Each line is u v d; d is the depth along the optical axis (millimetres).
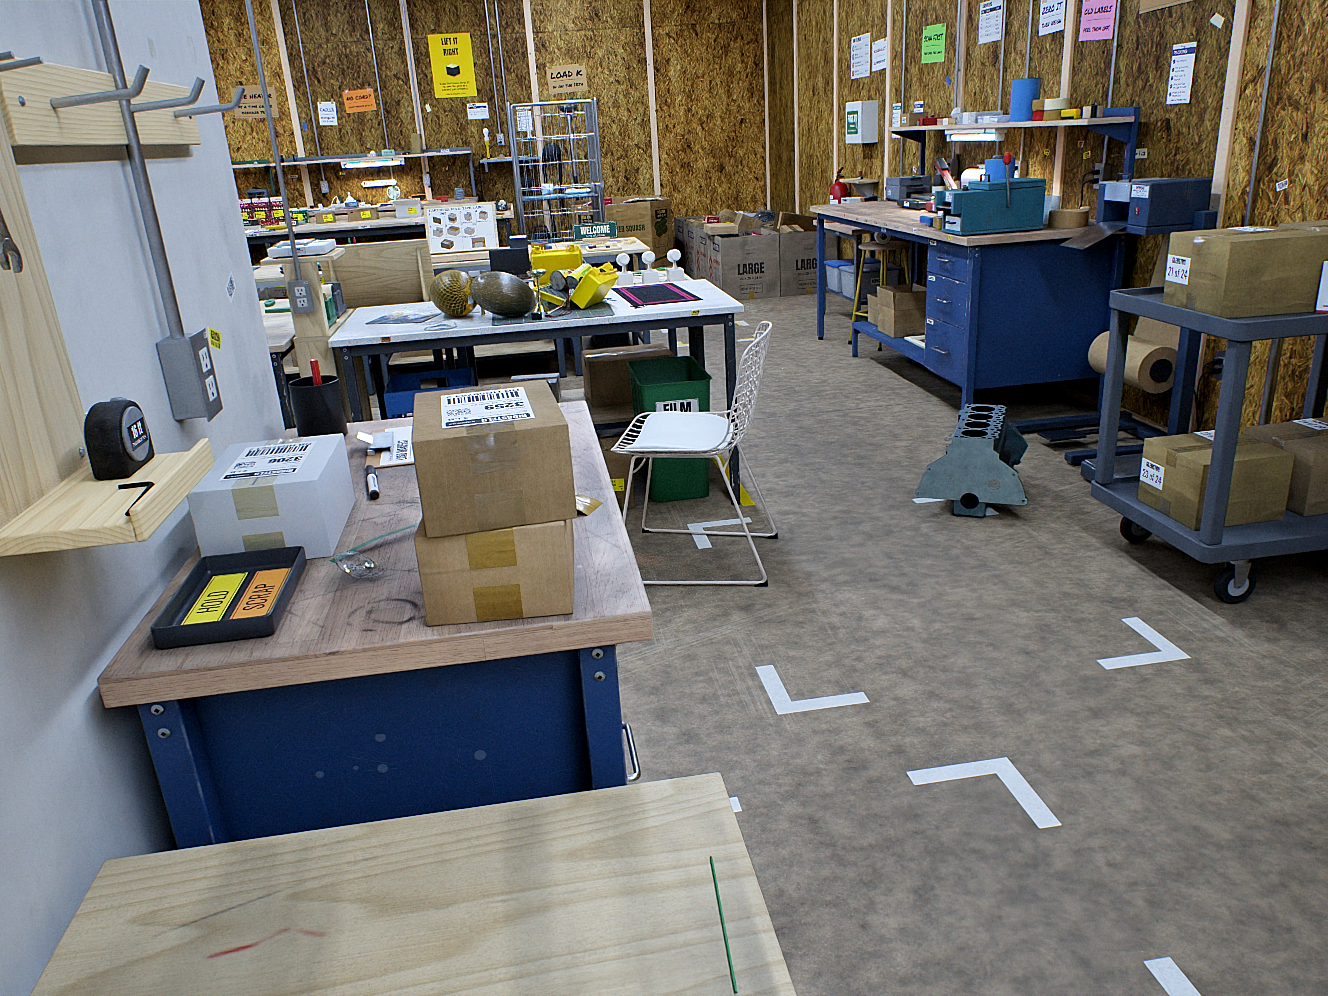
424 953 800
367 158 9869
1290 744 2277
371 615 1050
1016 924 1822
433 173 10297
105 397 1094
